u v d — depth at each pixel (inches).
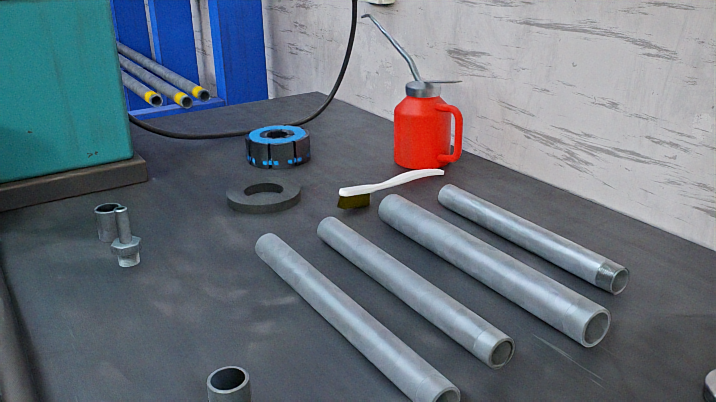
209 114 45.69
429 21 39.15
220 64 56.08
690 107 26.41
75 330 21.69
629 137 29.15
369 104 46.91
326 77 51.39
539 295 21.18
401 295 22.39
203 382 19.12
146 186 33.43
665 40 26.68
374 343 19.20
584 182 31.88
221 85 57.02
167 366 19.84
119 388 18.94
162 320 22.14
